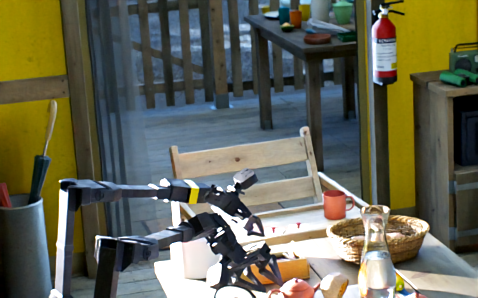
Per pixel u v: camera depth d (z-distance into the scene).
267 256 2.534
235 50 8.273
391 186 5.609
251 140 7.435
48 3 4.995
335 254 3.222
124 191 2.655
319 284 2.888
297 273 3.038
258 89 7.671
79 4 5.014
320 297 2.928
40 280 4.958
